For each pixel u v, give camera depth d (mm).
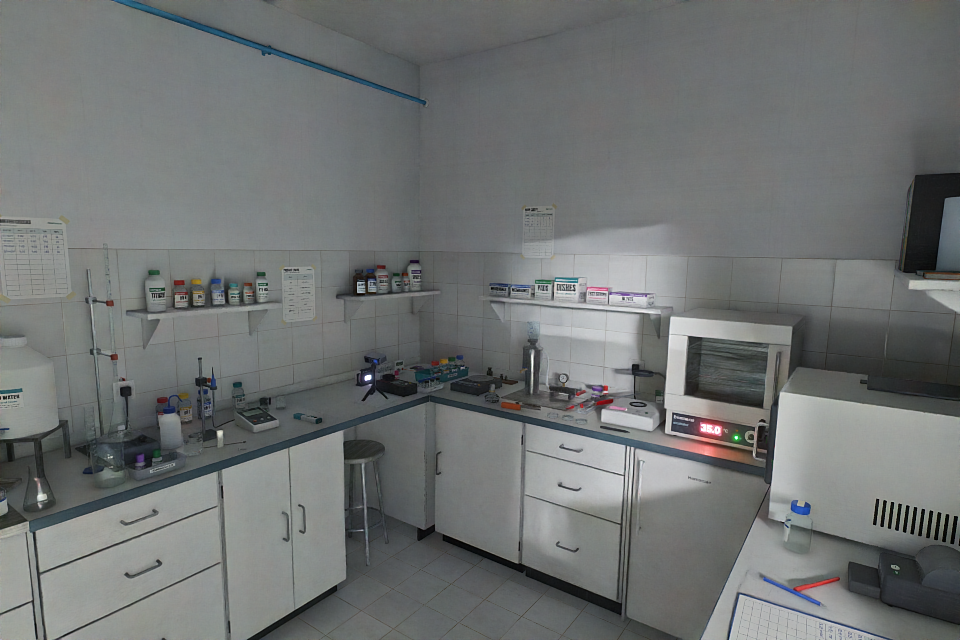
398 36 3102
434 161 3610
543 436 2640
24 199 2003
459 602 2629
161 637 1956
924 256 1753
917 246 1761
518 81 3188
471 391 3005
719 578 2217
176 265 2460
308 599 2486
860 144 2290
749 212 2559
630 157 2855
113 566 1805
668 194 2763
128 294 2312
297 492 2380
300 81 2888
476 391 2985
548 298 3065
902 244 2069
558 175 3103
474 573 2866
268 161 2781
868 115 2264
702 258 2699
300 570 2433
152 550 1902
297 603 2437
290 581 2394
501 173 3321
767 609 1233
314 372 3136
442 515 3082
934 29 2119
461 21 2886
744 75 2512
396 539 3190
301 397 2928
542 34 3044
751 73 2494
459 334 3638
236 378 2748
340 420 2549
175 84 2387
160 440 2255
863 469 1488
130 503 1829
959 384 2185
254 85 2682
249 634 2251
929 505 1413
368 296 3149
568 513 2604
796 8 2370
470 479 2935
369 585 2752
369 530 3287
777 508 1623
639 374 2560
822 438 1536
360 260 3339
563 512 2620
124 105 2236
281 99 2808
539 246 3218
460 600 2645
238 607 2197
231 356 2715
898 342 2284
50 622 1674
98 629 1785
